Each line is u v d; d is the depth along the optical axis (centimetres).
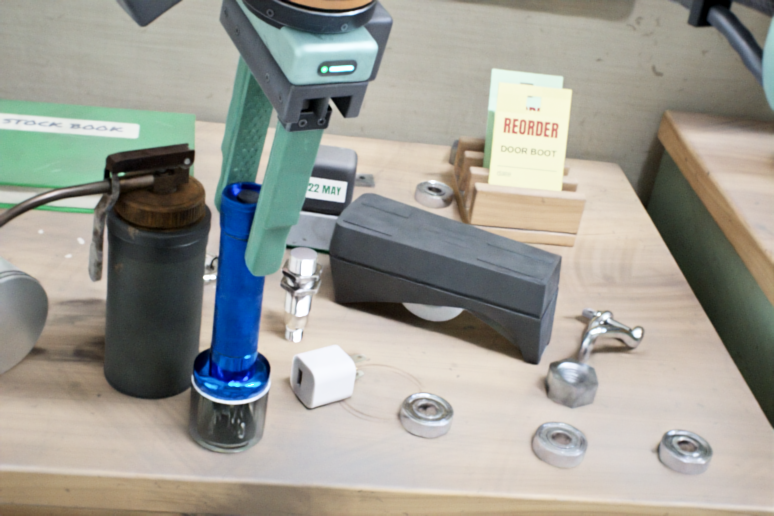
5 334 65.7
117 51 100.2
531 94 91.3
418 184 95.9
